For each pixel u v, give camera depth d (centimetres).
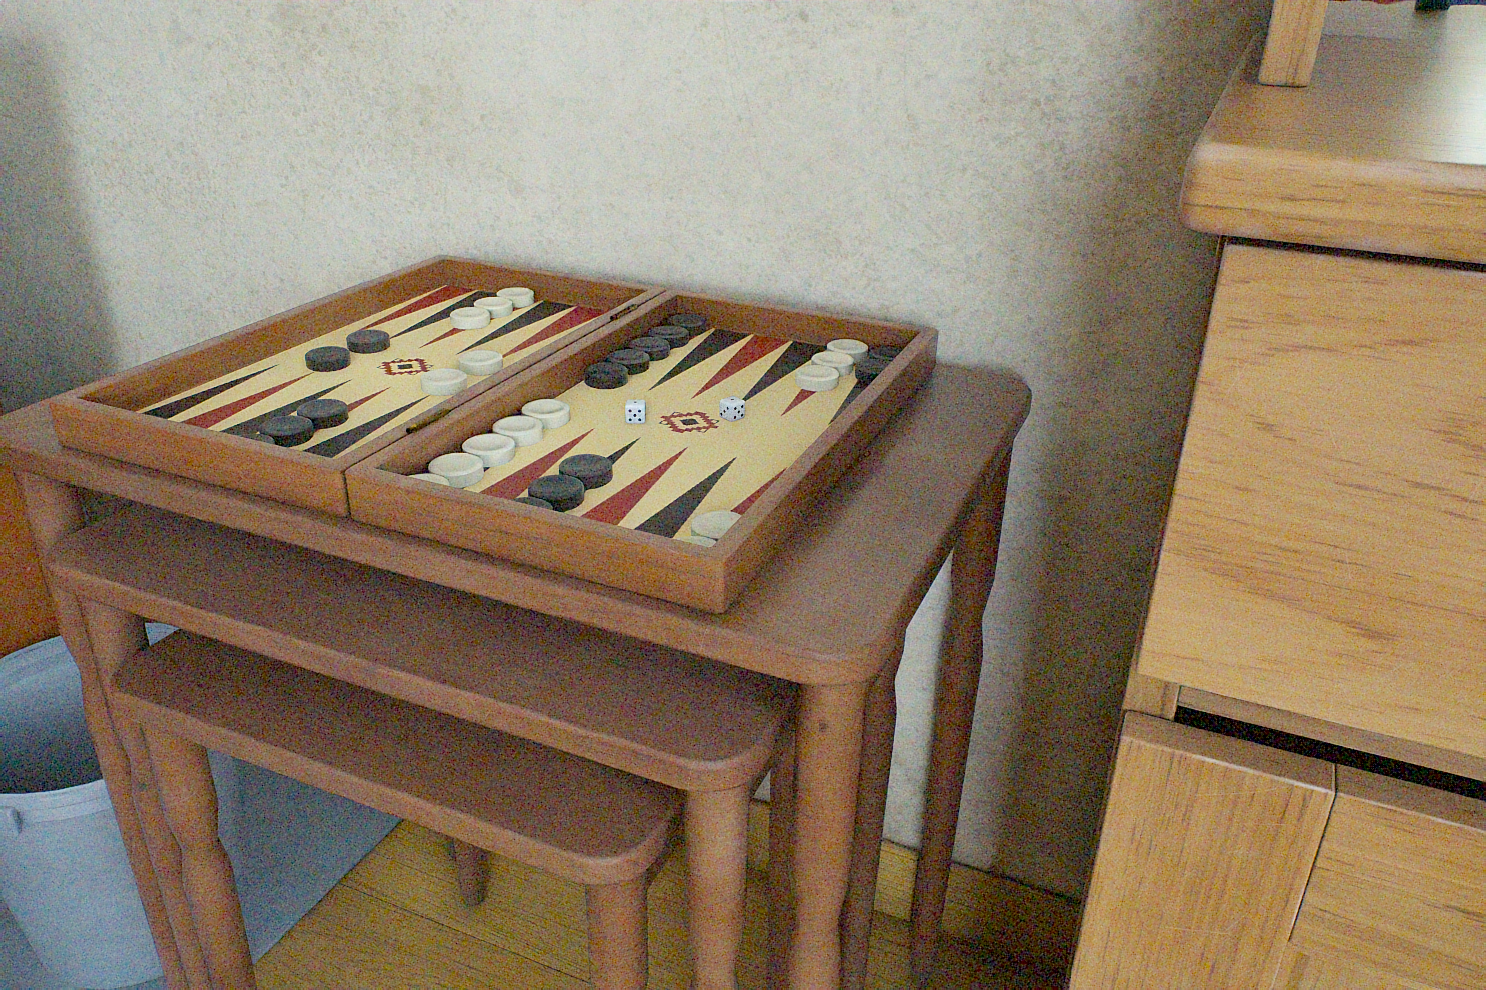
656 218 90.0
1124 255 76.9
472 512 54.7
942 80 77.2
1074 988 46.5
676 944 105.3
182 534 70.3
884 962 103.9
